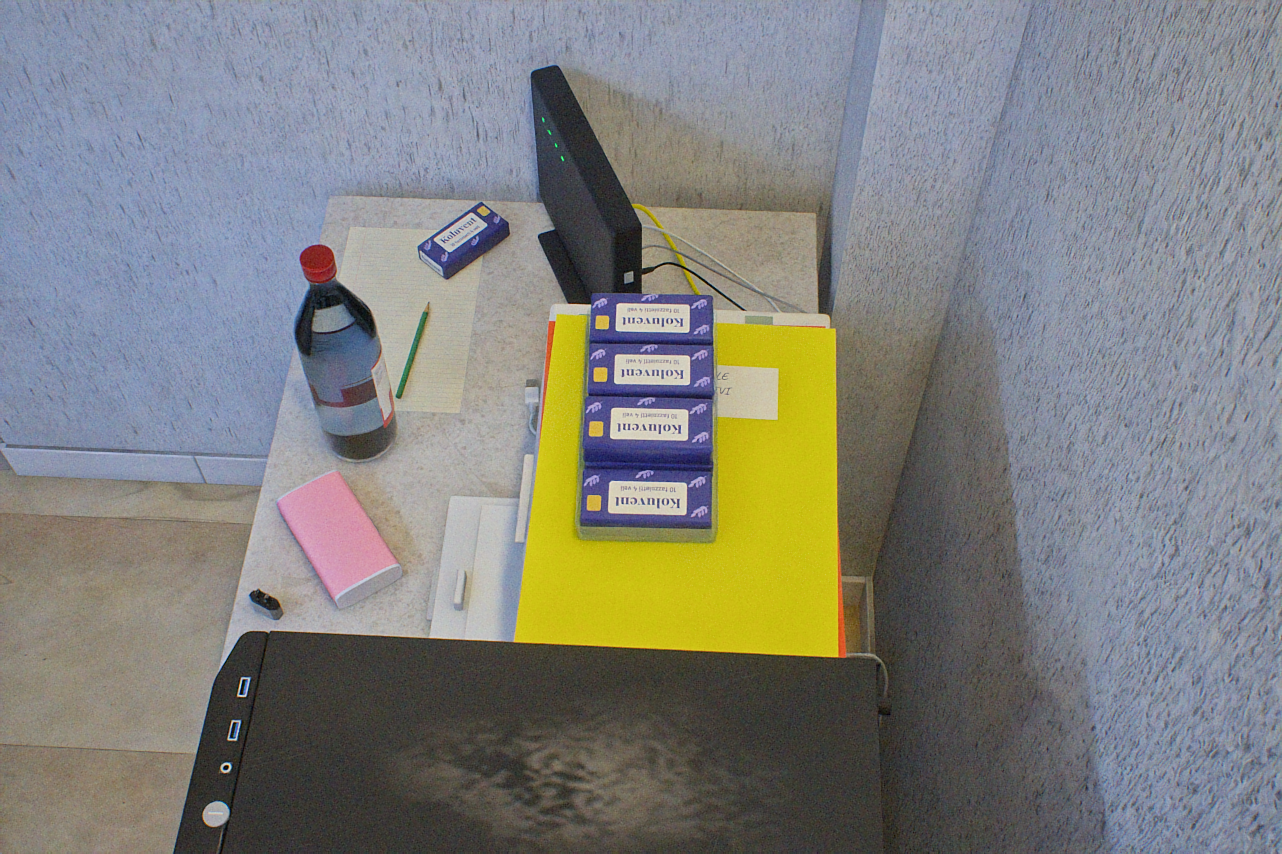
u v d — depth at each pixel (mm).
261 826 896
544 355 1671
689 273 1722
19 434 2369
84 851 2095
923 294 1685
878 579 2180
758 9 1576
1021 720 1259
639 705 940
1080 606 1090
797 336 1279
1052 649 1164
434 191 1841
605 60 1648
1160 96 954
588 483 1163
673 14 1588
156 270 2000
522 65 1660
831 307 1741
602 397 1181
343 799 906
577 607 1129
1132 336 993
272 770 917
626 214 1504
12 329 2131
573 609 1128
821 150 1745
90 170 1843
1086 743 1060
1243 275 799
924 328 1736
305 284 2008
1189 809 849
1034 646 1223
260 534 1538
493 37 1630
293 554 1524
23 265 2007
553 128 1597
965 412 1565
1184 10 914
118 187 1867
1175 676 881
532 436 1607
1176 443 895
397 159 1797
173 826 2115
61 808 2131
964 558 1535
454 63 1664
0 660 2266
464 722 934
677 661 958
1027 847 1219
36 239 1960
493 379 1652
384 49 1652
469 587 1488
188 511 2417
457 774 915
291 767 918
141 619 2305
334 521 1510
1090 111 1123
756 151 1752
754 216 1790
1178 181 912
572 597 1134
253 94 1720
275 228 1915
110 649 2276
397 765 918
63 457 2401
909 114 1456
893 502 2059
